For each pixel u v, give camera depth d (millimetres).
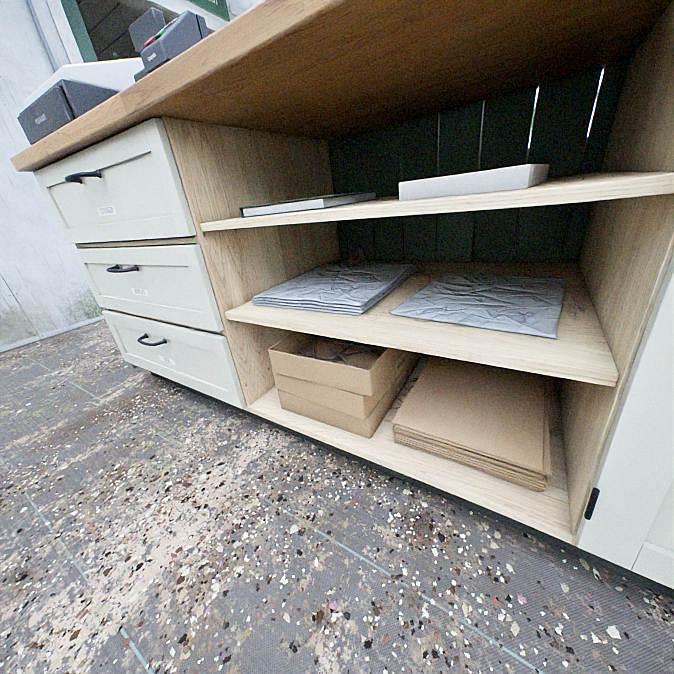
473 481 605
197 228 705
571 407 635
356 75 528
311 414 824
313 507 712
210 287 760
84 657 524
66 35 2007
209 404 1145
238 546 651
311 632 511
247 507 732
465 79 626
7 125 1849
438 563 579
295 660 484
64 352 1815
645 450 374
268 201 880
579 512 475
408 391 898
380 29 393
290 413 868
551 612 503
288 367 774
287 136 909
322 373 718
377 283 776
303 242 1039
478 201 386
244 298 853
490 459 595
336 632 507
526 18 423
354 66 491
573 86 714
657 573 430
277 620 530
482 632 489
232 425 1018
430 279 856
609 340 444
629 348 363
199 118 654
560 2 398
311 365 726
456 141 874
